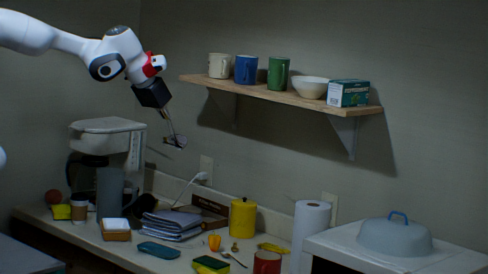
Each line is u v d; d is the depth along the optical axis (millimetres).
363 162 2723
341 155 2781
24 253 2587
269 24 2936
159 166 3411
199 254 2724
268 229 2989
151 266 2582
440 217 2550
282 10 2890
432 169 2552
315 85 2637
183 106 3278
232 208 2914
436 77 2511
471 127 2450
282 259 2745
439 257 2285
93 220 2977
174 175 3354
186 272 2557
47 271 2487
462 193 2491
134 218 3040
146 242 2755
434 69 2513
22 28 2332
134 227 2939
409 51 2565
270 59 2772
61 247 2912
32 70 3071
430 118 2539
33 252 2603
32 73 3073
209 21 3134
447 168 2517
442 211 2543
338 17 2733
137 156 3150
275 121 2962
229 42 3075
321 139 2831
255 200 3067
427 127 2549
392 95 2623
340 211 2807
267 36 2948
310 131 2860
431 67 2519
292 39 2873
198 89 3211
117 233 2762
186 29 3223
